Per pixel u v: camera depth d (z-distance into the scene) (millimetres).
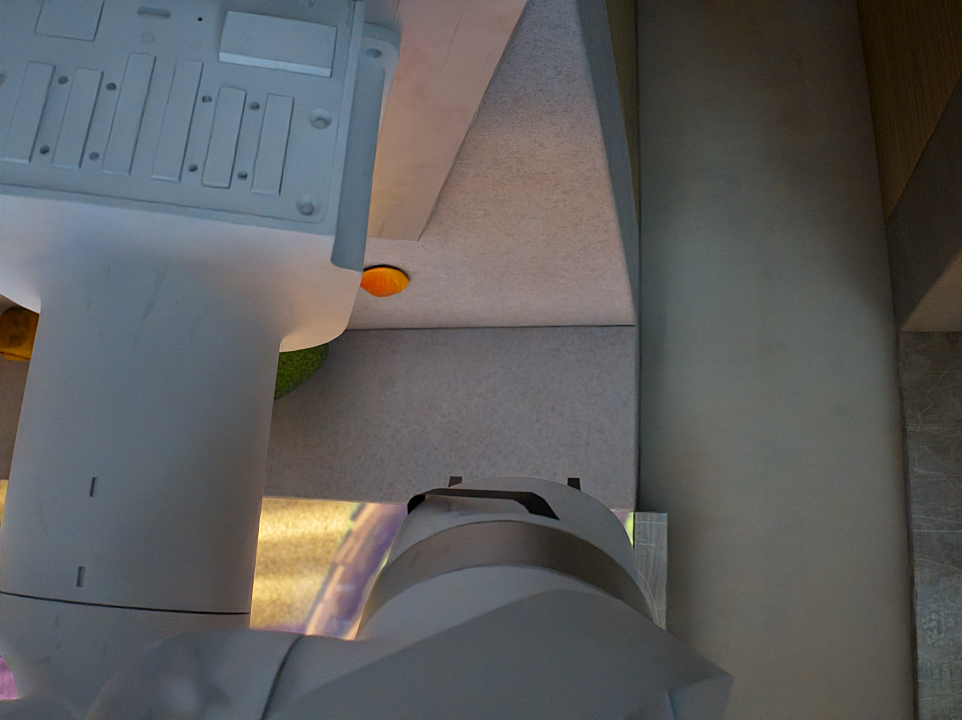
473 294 510
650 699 145
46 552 220
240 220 213
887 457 518
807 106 597
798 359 549
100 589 217
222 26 227
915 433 506
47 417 233
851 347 542
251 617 554
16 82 209
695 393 559
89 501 223
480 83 277
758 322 562
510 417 548
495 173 359
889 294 546
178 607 226
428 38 255
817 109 595
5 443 638
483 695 144
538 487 249
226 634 163
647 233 598
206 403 243
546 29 262
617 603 184
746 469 537
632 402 533
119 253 236
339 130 226
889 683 480
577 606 173
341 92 230
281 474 574
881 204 564
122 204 207
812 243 568
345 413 576
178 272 242
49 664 214
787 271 567
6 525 232
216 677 147
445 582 183
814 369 544
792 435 536
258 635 163
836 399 535
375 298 527
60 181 205
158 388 235
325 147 224
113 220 214
